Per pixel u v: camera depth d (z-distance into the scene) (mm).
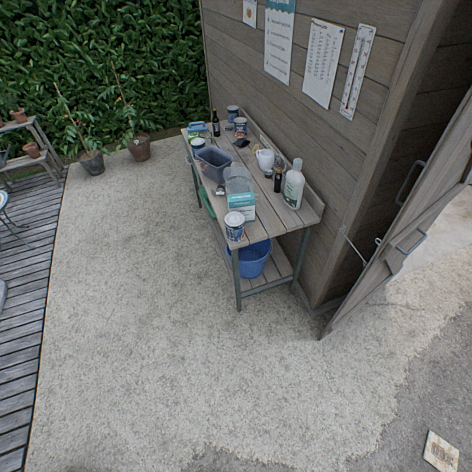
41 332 1706
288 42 1098
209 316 1790
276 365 1560
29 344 1647
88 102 2929
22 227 2318
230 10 1598
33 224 2431
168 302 1865
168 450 1271
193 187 2692
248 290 1684
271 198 1364
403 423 1303
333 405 1390
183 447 1280
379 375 1478
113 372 1543
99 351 1630
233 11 1558
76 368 1554
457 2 509
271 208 1316
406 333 1635
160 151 3182
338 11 776
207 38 2303
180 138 3368
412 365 1499
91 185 2806
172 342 1673
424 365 1493
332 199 1183
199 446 1283
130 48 2683
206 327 1738
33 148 2428
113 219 2436
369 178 890
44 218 2485
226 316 1786
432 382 1426
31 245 2249
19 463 1232
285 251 1998
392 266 1204
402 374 1470
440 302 1762
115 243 2241
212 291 1916
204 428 1341
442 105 750
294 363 1562
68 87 2790
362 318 1728
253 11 1302
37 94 2650
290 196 1254
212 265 2065
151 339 1687
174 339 1687
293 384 1481
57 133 3106
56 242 2271
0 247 2156
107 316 1796
